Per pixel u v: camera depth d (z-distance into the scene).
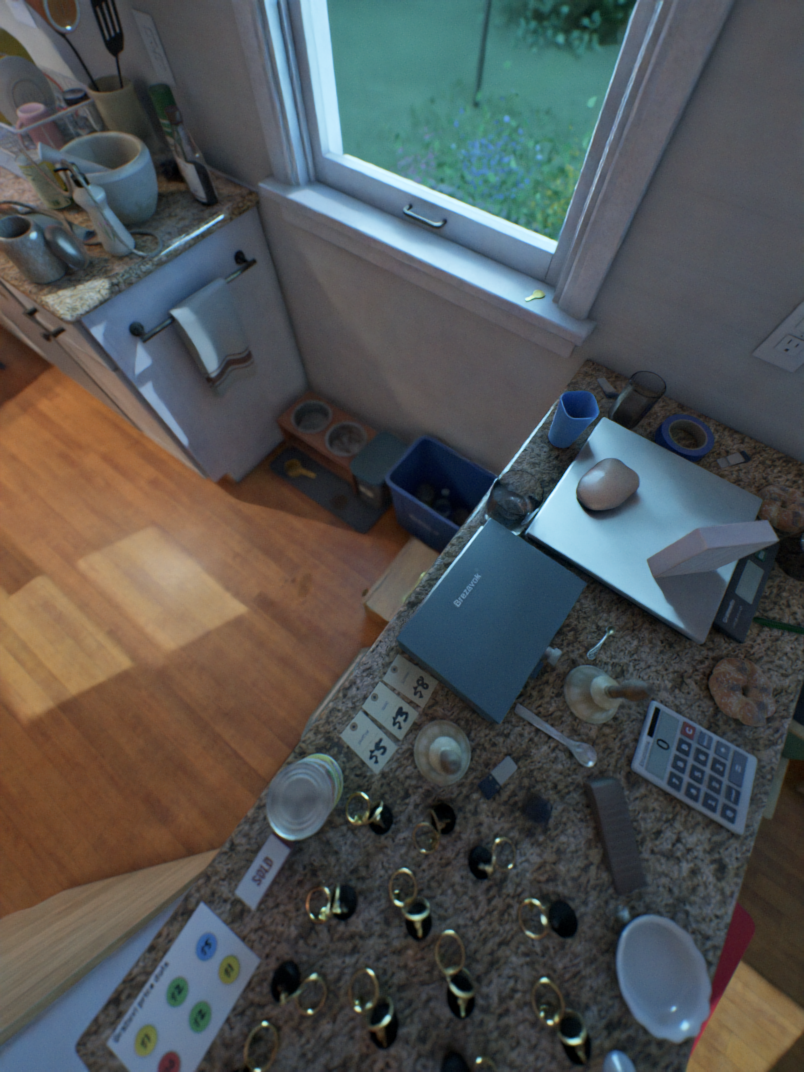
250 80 0.900
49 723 1.394
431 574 0.683
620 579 0.639
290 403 1.796
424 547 1.447
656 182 0.617
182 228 1.061
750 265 0.621
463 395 1.247
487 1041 0.455
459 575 0.613
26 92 1.125
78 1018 0.653
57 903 1.083
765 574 0.668
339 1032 0.457
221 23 0.844
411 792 0.553
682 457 0.768
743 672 0.598
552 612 0.590
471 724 0.588
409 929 0.471
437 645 0.570
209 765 1.344
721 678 0.593
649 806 0.548
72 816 1.284
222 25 0.846
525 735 0.583
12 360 2.098
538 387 1.046
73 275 0.981
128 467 1.829
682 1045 0.454
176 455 1.646
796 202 0.546
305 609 1.563
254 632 1.526
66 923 0.899
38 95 1.148
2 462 1.837
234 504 1.753
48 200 1.068
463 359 1.134
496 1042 0.454
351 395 1.669
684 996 0.464
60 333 1.086
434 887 0.511
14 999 0.606
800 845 1.261
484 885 0.512
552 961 0.483
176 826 1.274
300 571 1.627
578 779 0.560
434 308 1.062
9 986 0.654
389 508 1.748
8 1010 0.578
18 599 1.574
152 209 1.070
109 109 1.063
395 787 0.556
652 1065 0.448
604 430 0.761
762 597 0.669
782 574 0.686
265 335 1.470
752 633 0.645
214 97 0.991
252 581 1.609
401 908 0.484
